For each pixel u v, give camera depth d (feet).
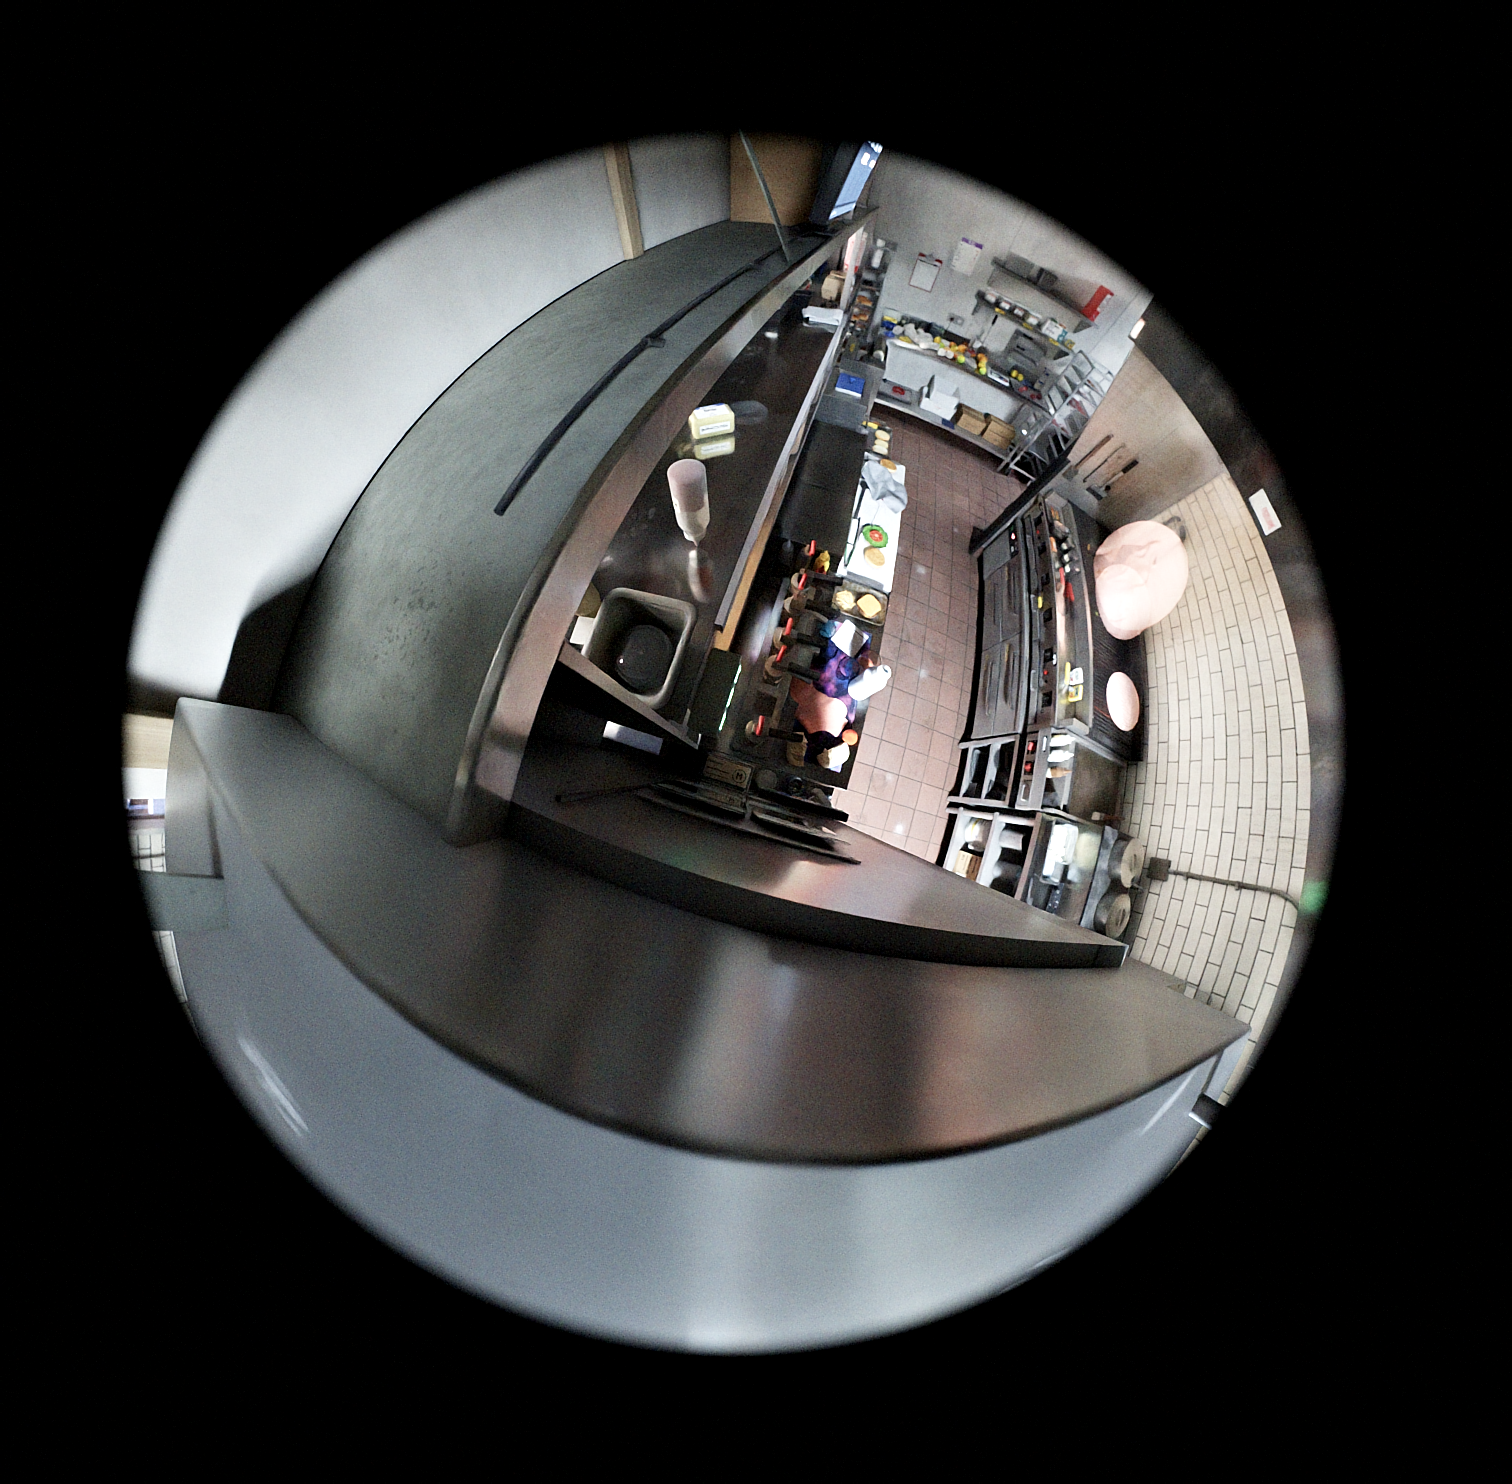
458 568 0.453
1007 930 0.541
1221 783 2.062
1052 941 0.487
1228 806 1.889
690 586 1.831
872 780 6.795
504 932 0.266
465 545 0.459
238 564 0.247
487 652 0.436
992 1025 0.280
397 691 0.430
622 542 1.867
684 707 1.766
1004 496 7.762
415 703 0.428
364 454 0.436
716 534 1.871
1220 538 1.858
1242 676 1.806
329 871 0.185
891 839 6.667
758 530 1.910
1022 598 5.246
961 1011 0.316
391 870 0.251
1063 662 4.125
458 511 0.469
